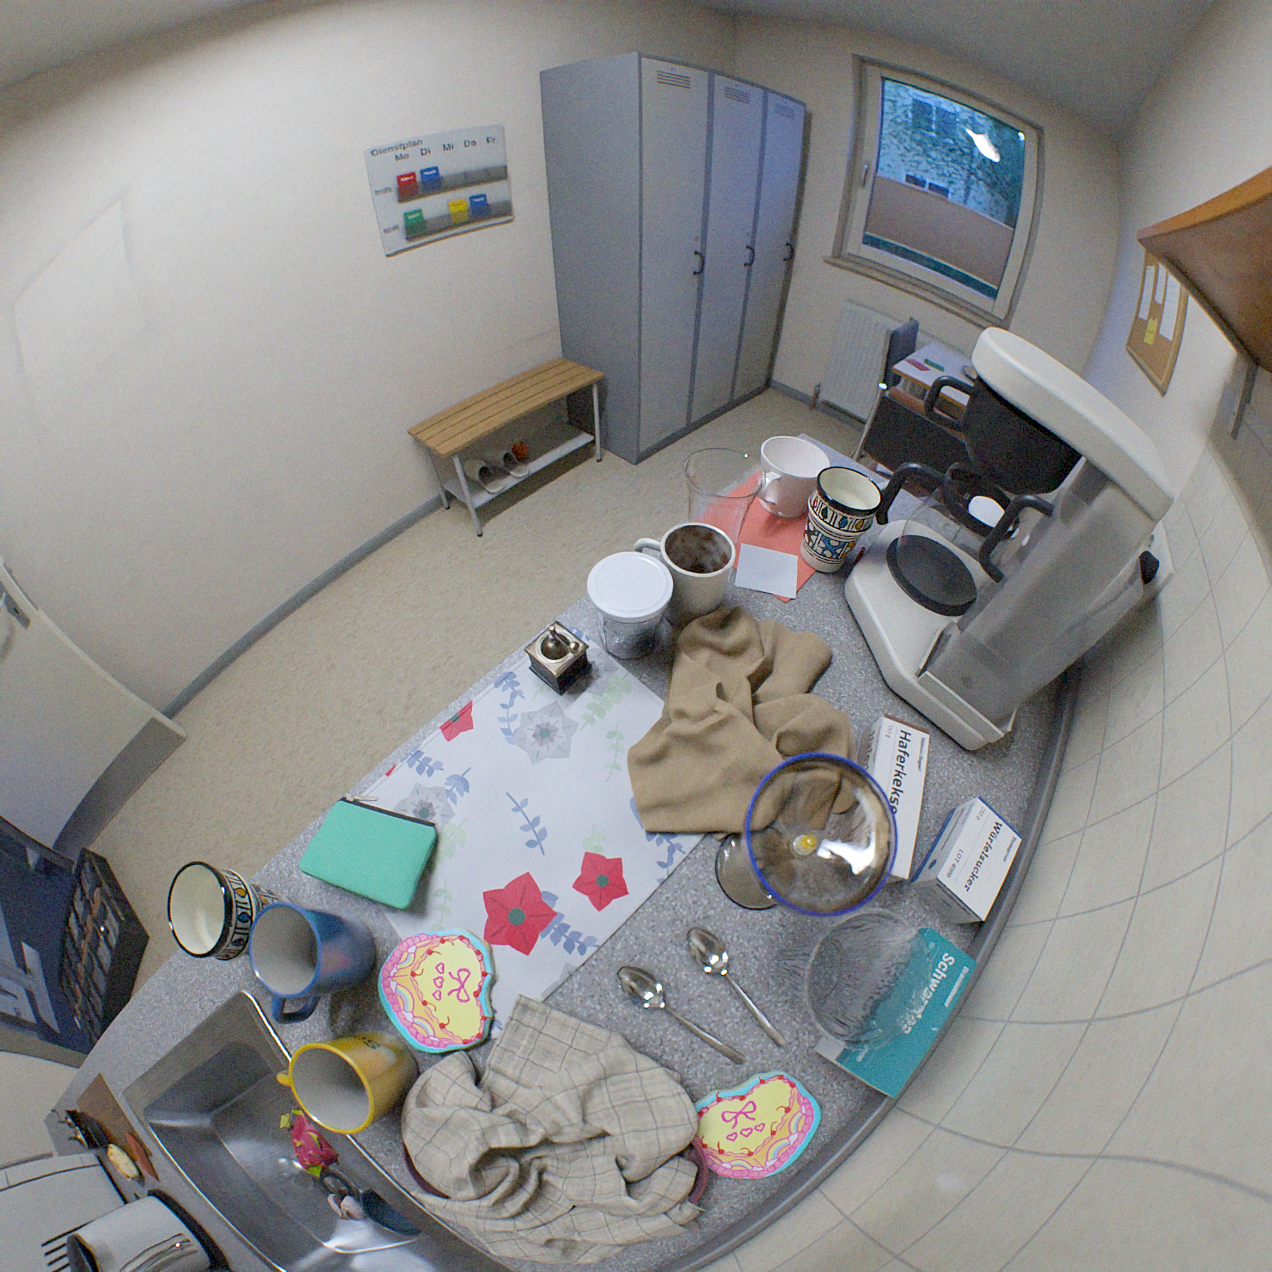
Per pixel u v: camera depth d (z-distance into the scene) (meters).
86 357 0.509
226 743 1.391
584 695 0.484
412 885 0.354
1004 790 0.407
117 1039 0.197
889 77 0.660
